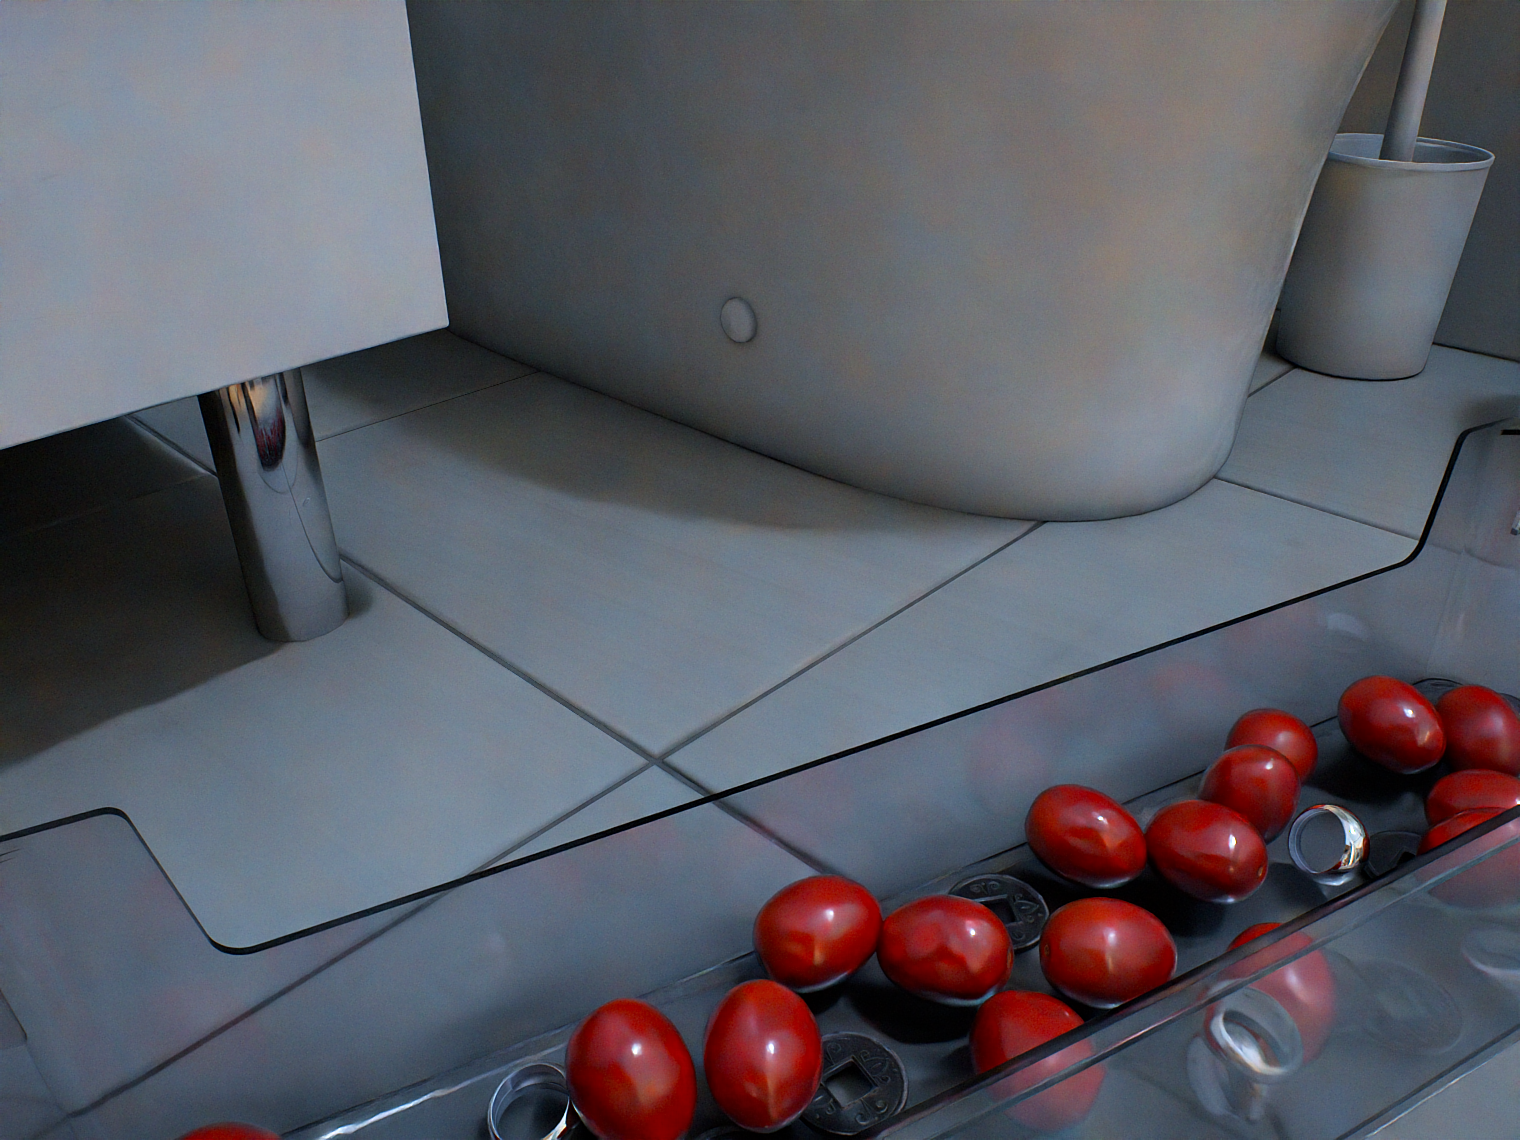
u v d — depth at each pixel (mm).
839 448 548
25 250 284
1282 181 458
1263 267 485
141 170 297
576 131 581
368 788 367
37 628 452
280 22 309
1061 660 427
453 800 362
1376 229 636
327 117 327
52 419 302
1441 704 353
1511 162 671
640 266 592
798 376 546
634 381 636
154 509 543
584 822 352
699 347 587
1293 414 635
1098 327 469
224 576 487
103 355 306
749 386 573
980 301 474
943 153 448
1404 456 585
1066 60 410
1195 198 440
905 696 408
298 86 319
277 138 319
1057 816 307
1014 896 310
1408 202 623
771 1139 248
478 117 634
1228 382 514
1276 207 466
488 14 584
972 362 490
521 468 580
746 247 533
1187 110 417
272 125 317
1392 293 650
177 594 474
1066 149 430
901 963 272
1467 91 673
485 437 616
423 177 355
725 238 540
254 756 381
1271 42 406
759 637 442
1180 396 496
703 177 532
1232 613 454
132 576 487
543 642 440
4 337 287
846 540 510
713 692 411
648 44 515
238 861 338
